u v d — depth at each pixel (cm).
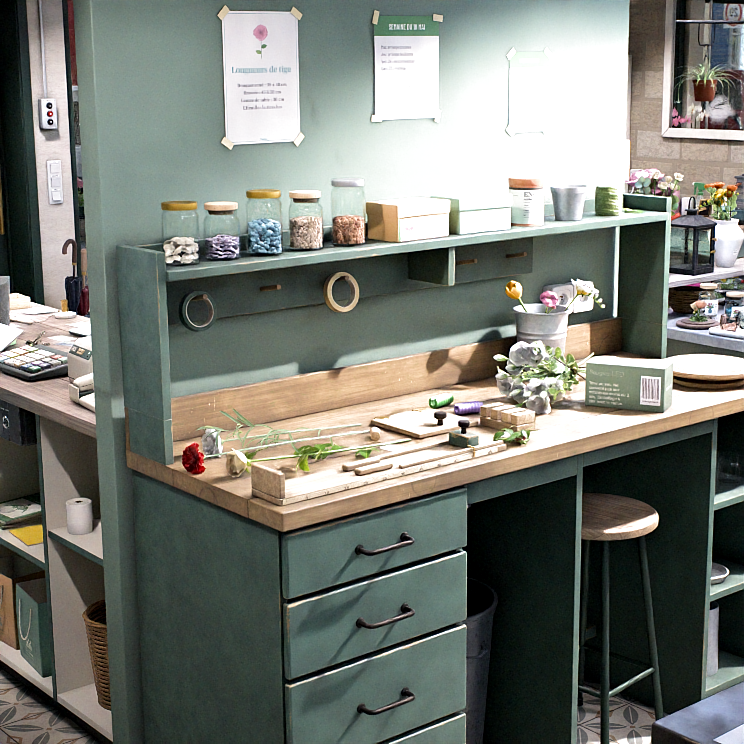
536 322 375.5
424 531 299.5
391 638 298.4
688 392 366.7
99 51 301.3
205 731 311.3
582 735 375.3
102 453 323.7
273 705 287.8
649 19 865.7
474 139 373.0
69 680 381.4
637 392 347.7
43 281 742.6
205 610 303.6
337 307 340.8
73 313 469.3
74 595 378.1
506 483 316.0
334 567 285.2
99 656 366.3
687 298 560.0
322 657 287.1
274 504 278.9
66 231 746.3
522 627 352.9
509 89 377.7
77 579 377.9
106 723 363.1
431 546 301.5
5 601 408.2
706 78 837.2
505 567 354.6
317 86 338.4
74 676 382.2
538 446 317.9
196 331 318.7
